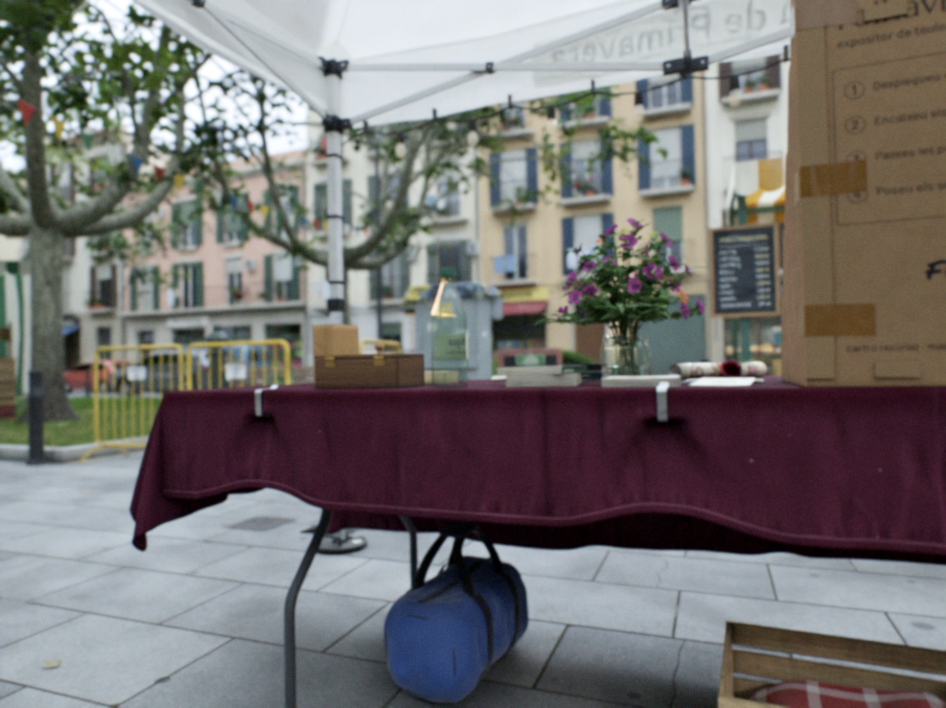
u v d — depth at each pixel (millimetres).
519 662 1670
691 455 1018
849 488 922
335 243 2777
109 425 8146
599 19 2432
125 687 1578
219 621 1981
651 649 1732
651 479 1035
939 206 916
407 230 13601
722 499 990
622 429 1043
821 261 966
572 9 2452
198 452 1356
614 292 1434
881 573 2308
